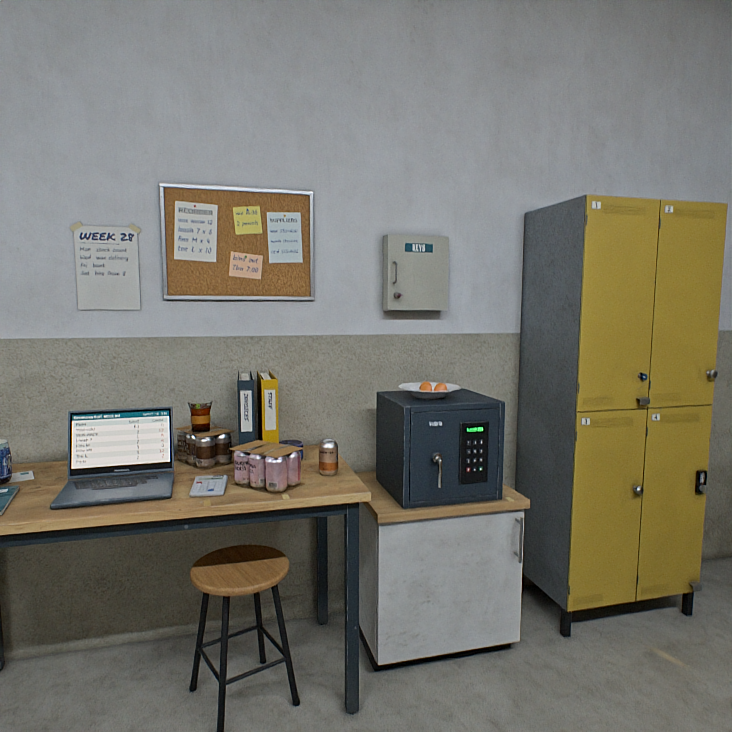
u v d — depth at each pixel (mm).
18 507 1549
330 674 1974
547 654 2089
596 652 2102
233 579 1714
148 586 2152
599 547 2166
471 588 1992
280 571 1762
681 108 2531
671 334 2142
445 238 2233
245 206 2078
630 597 2234
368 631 2040
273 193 2099
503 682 1933
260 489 1703
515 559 2026
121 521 1501
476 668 2008
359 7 2114
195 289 2065
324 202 2162
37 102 1877
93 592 2102
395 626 1930
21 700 1841
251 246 2099
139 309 2028
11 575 2021
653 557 2241
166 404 2094
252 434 1874
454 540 1952
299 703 1824
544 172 2390
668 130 2526
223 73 2017
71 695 1865
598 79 2407
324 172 2150
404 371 2326
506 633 2052
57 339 1973
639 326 2100
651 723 1745
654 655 2085
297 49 2074
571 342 2090
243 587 1662
